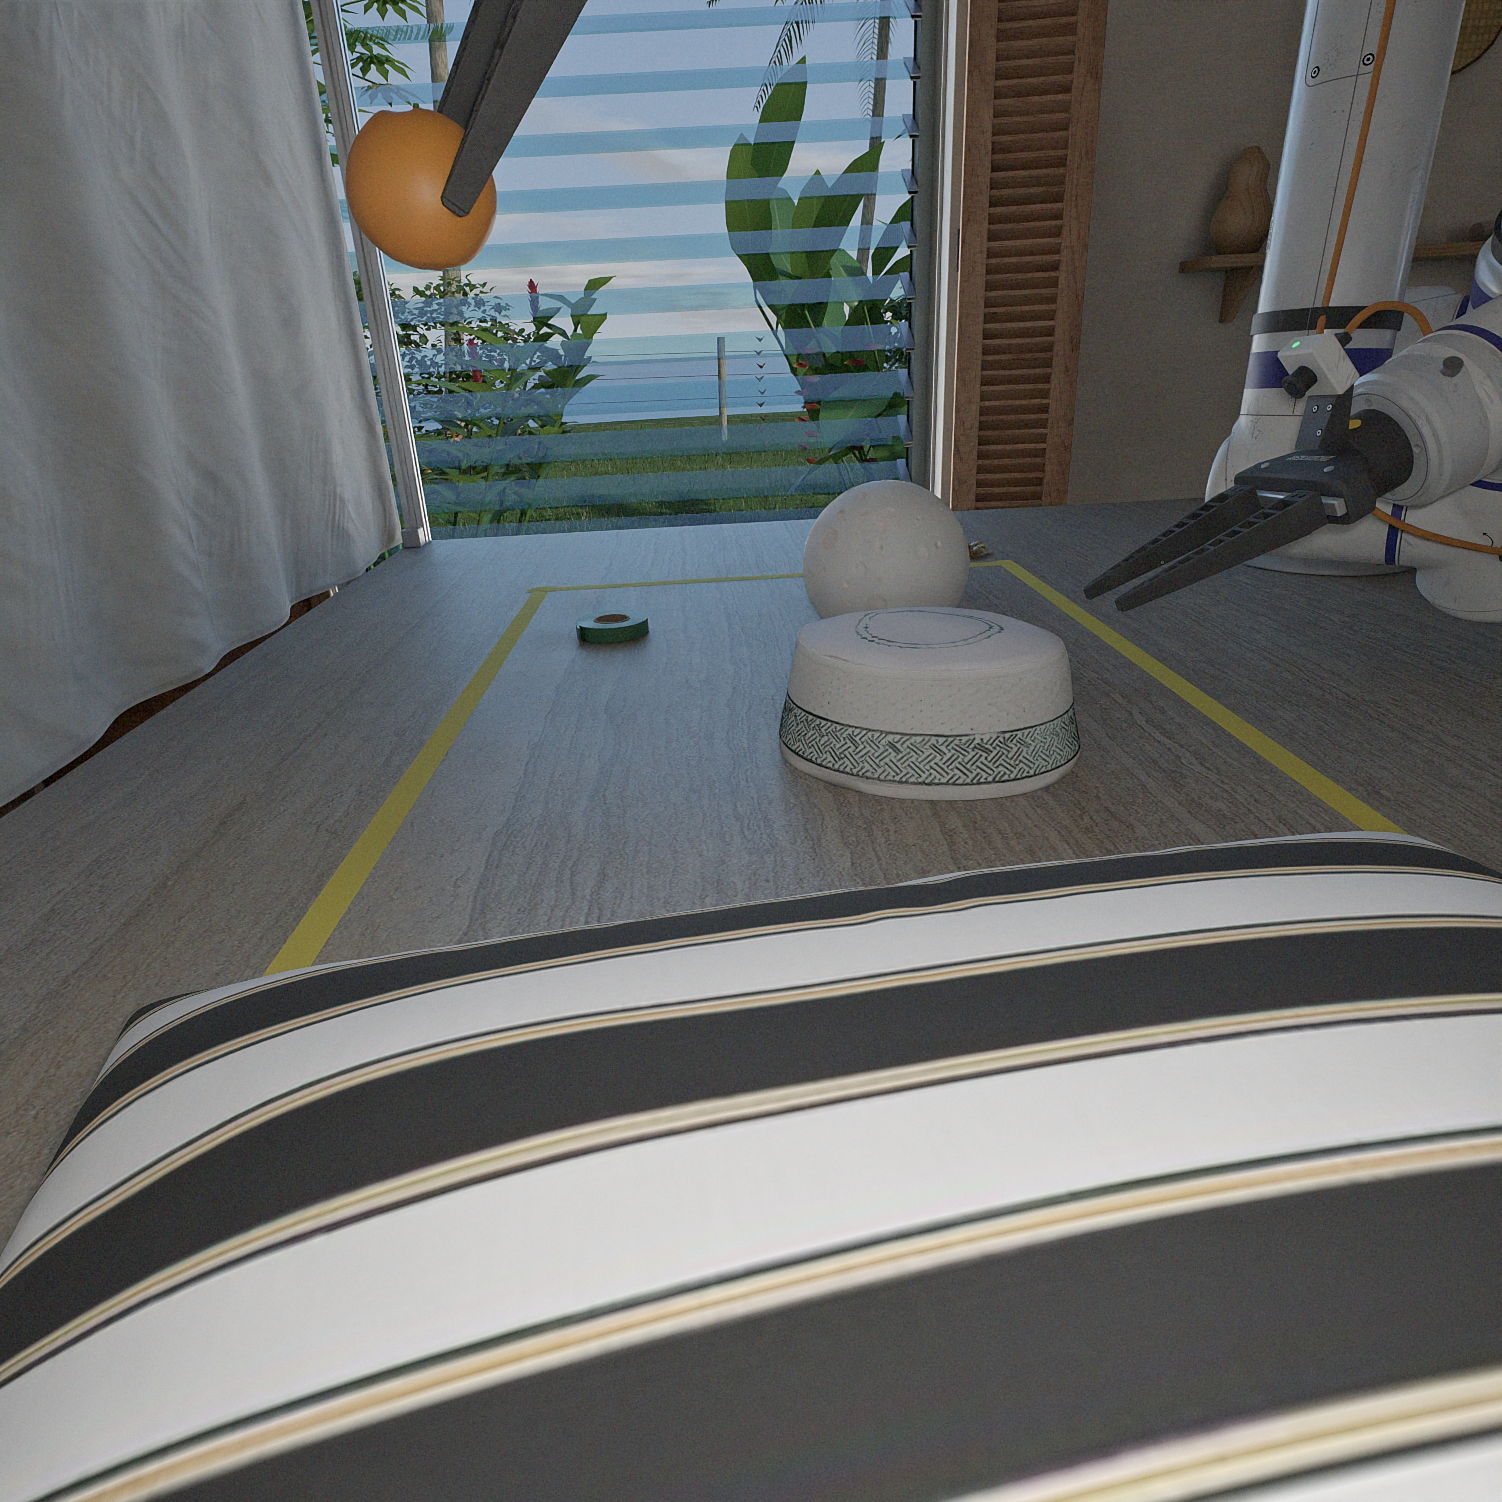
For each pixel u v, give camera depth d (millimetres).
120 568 812
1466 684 724
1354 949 211
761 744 680
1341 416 607
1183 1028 182
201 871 545
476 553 1418
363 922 486
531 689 818
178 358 906
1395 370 603
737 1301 135
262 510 1047
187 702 830
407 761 682
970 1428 115
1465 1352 119
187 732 760
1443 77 659
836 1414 119
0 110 696
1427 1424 111
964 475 1817
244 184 1067
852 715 592
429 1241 155
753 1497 112
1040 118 1586
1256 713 690
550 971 229
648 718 740
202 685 874
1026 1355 123
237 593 990
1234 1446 110
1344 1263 131
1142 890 248
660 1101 173
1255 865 266
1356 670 764
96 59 808
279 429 1130
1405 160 669
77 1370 156
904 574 804
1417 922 227
